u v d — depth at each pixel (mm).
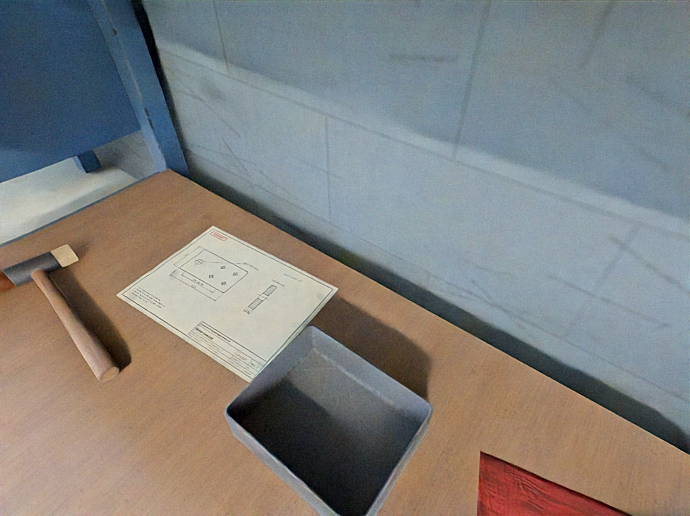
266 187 905
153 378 598
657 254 491
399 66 551
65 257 734
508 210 571
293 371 600
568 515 482
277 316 669
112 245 790
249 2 647
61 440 542
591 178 485
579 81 440
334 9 564
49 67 771
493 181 560
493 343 741
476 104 516
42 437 545
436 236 678
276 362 555
